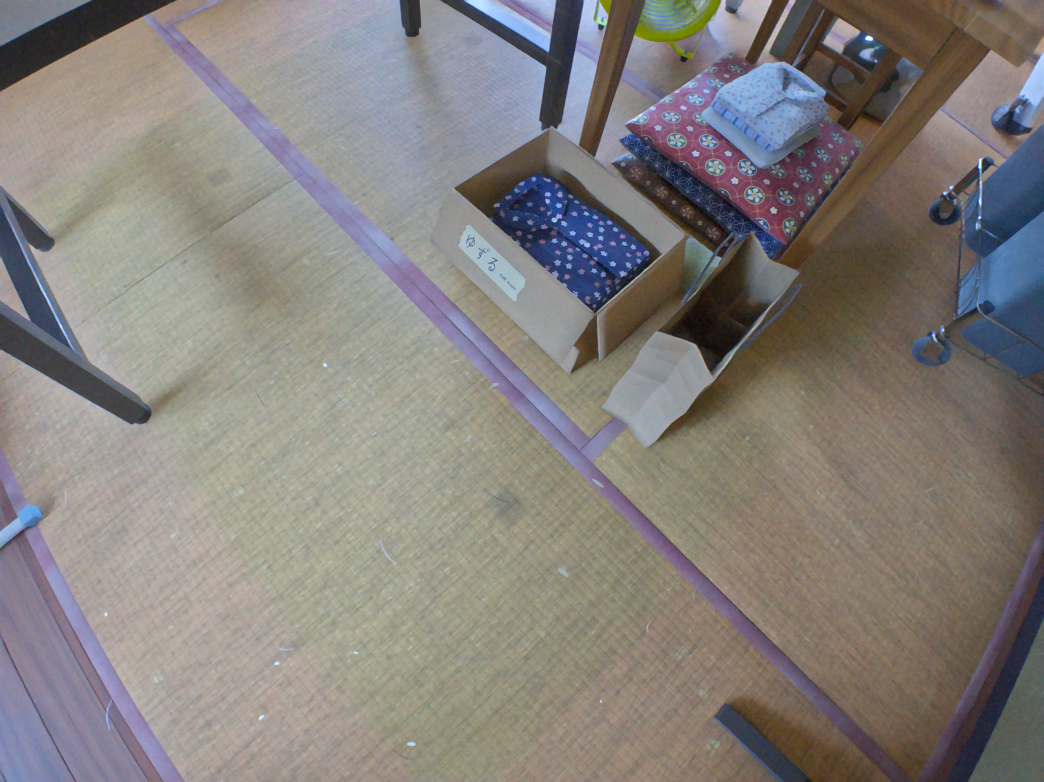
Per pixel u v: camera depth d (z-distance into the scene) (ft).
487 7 3.790
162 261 3.485
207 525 2.790
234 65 4.410
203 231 3.611
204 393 3.113
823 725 2.529
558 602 2.766
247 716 2.398
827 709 2.563
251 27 4.670
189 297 3.382
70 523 2.707
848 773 2.422
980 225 3.246
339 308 3.419
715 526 2.986
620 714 2.533
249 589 2.670
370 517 2.892
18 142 3.920
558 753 2.437
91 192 3.715
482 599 2.751
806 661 2.675
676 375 2.526
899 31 1.815
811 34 4.155
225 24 4.684
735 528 2.986
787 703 2.577
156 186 3.767
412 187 3.881
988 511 3.101
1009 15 1.548
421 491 2.974
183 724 2.345
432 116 4.219
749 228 3.498
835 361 3.507
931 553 2.965
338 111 4.191
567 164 3.285
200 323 3.307
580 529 2.940
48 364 2.184
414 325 3.402
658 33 4.514
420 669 2.577
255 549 2.762
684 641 2.705
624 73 4.642
